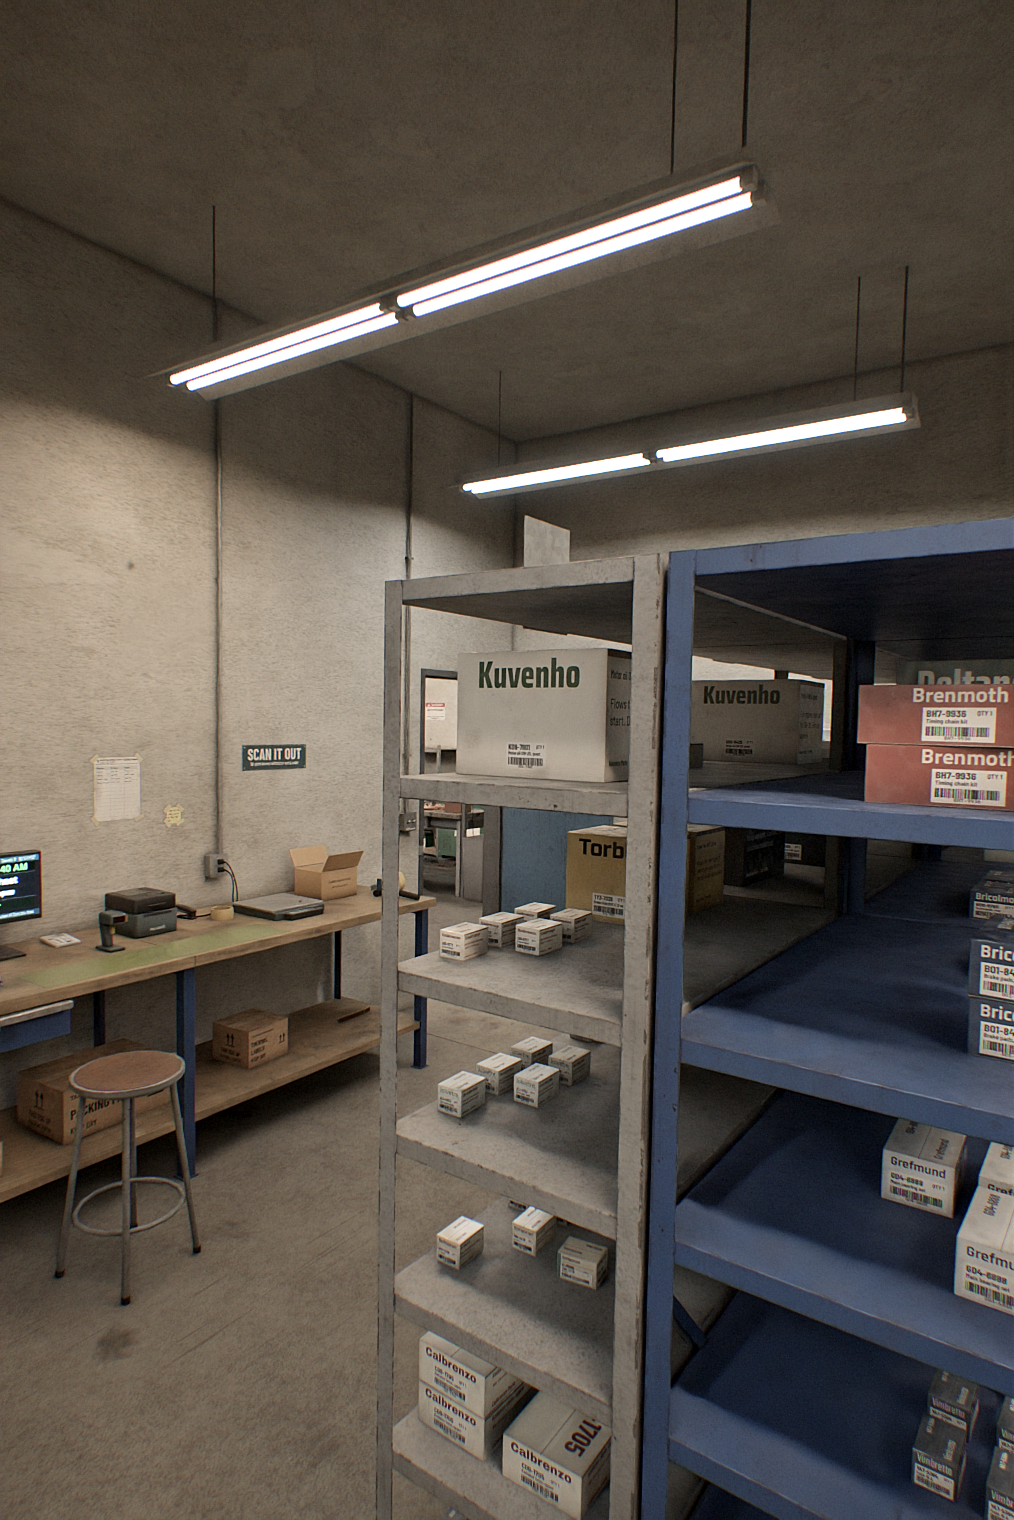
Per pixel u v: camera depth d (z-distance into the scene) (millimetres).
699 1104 1506
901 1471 1078
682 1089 1566
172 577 4065
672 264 3776
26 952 3409
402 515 5310
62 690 3672
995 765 974
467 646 5890
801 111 2823
